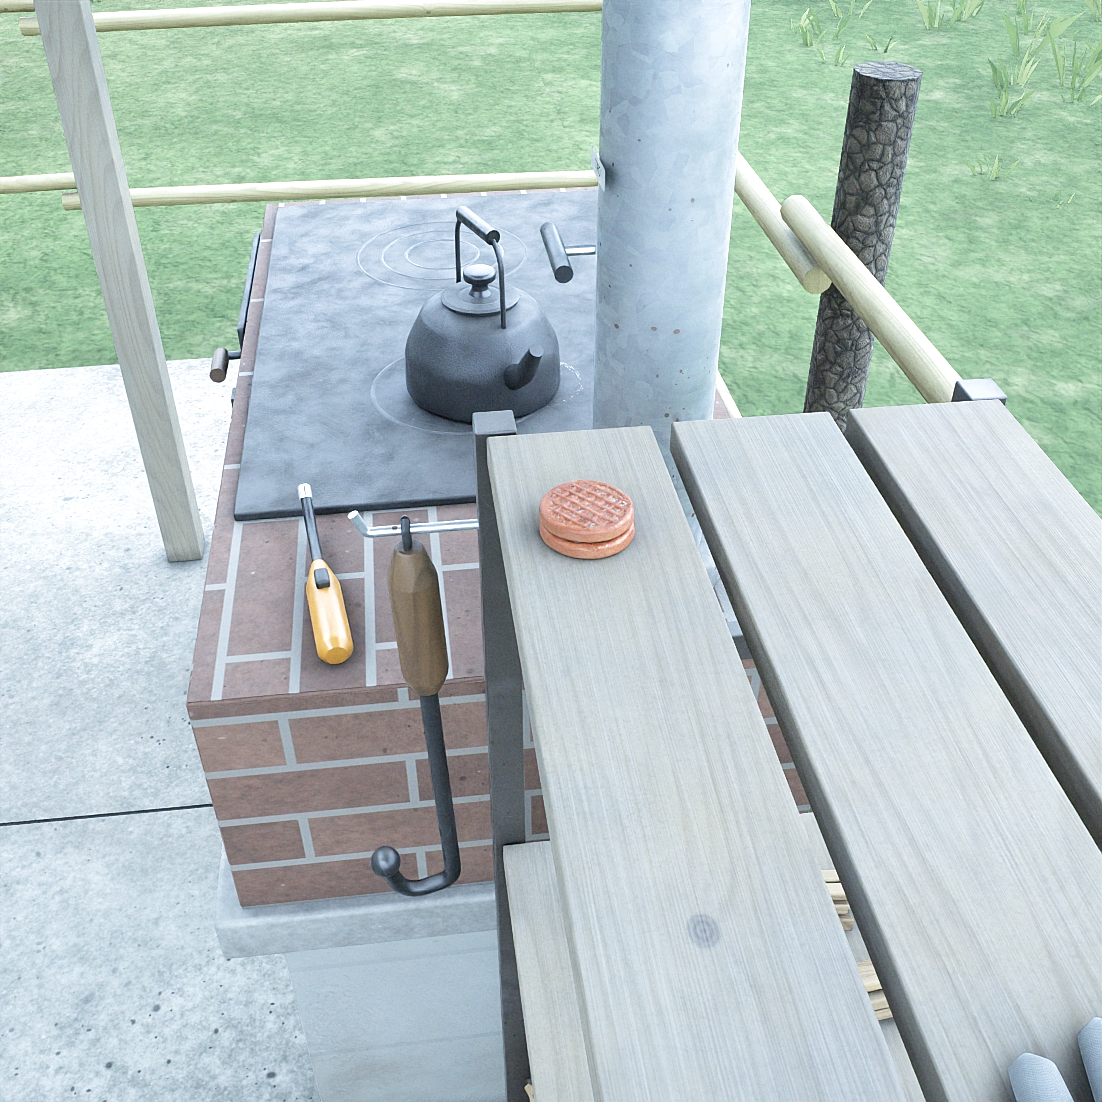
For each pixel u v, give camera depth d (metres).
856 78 1.633
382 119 5.383
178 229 4.353
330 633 1.159
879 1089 0.451
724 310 3.867
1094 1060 0.445
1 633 2.549
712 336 1.085
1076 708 0.615
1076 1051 0.462
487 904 1.350
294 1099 1.721
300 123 5.344
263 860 1.281
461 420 1.517
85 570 2.726
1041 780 0.576
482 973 1.503
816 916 0.514
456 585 1.275
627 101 0.948
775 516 0.753
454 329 1.476
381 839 1.286
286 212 2.100
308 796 1.229
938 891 0.524
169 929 1.955
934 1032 0.470
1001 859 0.538
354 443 1.482
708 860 0.539
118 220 2.248
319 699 1.148
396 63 6.140
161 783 2.210
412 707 1.171
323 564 1.258
